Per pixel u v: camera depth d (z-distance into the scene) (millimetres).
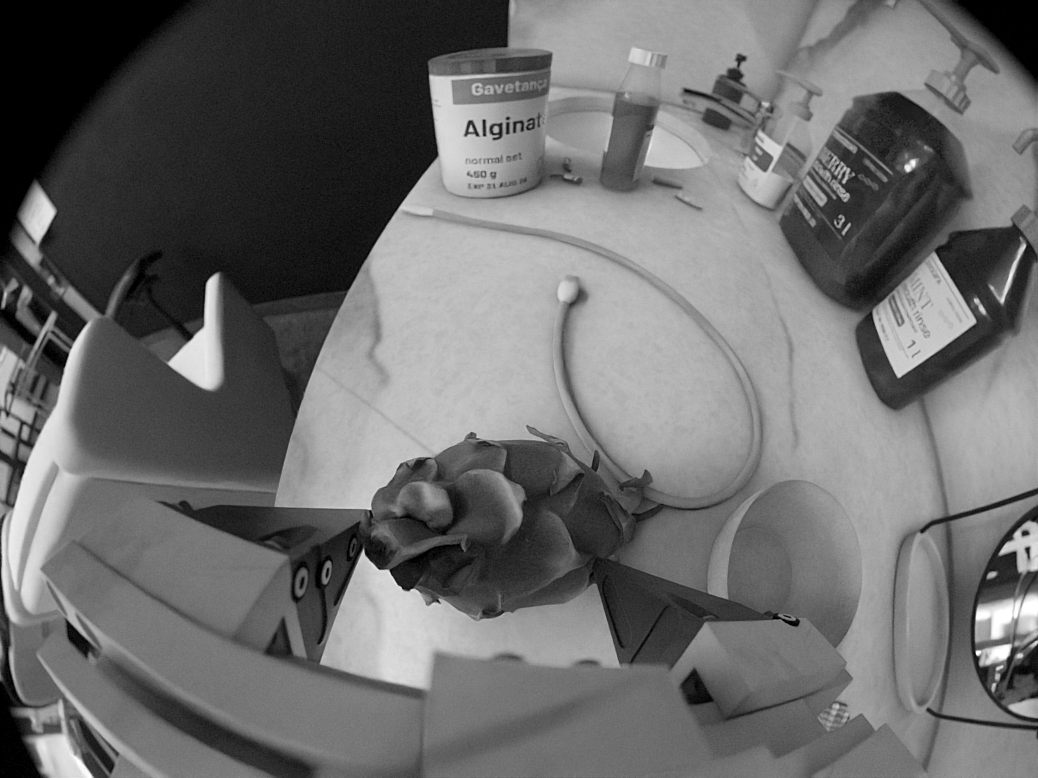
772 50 259
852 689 172
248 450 549
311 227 865
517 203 272
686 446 211
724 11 200
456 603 110
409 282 231
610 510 134
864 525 211
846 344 267
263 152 487
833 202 212
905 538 209
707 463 210
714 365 233
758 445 210
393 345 213
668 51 339
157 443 269
